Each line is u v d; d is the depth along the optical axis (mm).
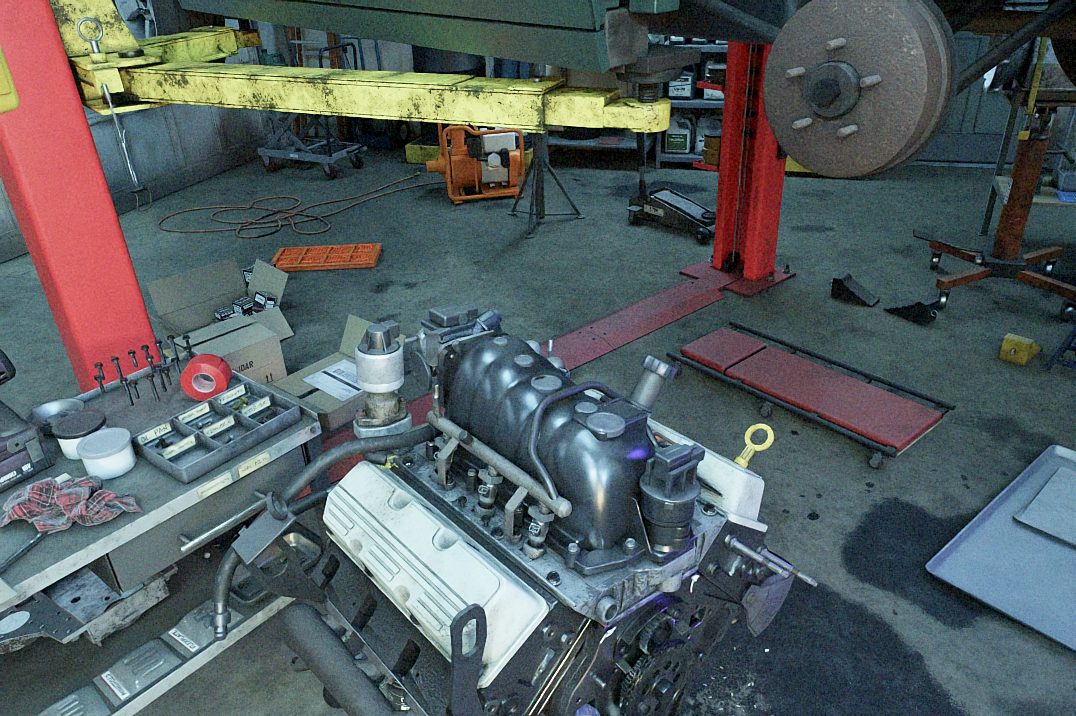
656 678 1099
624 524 1048
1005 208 3789
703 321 3878
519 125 1574
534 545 1047
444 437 1180
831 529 2560
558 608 991
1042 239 4601
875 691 2037
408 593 1013
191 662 1618
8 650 1619
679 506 1006
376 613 1111
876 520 2590
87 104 2009
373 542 1064
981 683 2048
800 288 4163
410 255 4803
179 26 2798
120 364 2254
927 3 1009
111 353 2228
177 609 1751
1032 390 3226
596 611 992
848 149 1092
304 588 1174
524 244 4887
